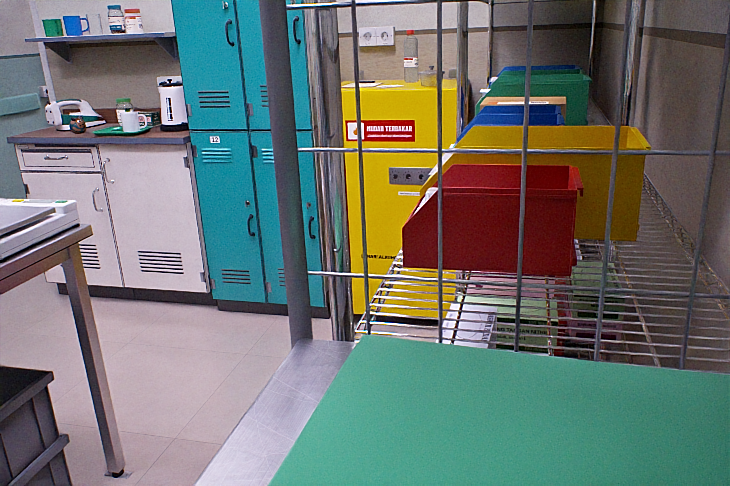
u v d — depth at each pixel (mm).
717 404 435
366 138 2641
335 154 589
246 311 3148
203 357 2739
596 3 2608
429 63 2910
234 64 2672
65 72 3390
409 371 492
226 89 2719
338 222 611
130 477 2018
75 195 3139
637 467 378
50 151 3086
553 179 972
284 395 519
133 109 3275
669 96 1333
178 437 2206
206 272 3123
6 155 4670
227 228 2955
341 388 474
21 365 2738
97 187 3090
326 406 452
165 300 3313
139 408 2387
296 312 602
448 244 895
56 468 1863
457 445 405
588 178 975
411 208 2698
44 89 4955
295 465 393
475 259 892
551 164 982
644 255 1530
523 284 550
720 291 833
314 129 2712
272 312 3112
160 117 3313
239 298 3073
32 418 1761
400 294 2852
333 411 446
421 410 442
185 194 2983
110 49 3279
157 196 3024
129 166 3005
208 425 2266
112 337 2955
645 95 1611
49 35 3180
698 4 1131
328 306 3031
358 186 2723
